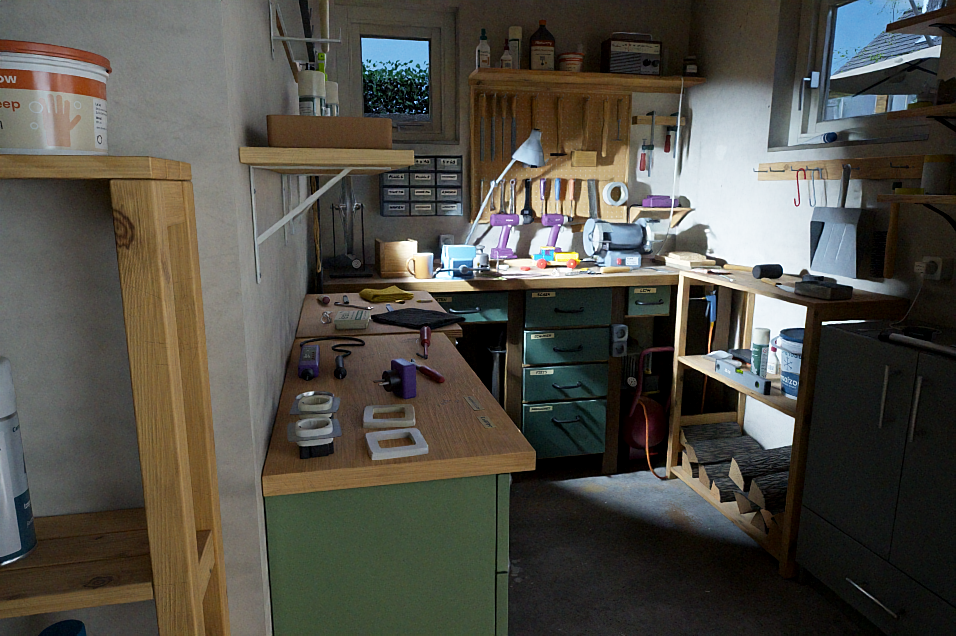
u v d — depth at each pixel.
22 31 0.613
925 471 1.583
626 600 1.984
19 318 0.661
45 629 0.663
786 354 2.153
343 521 0.844
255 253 0.834
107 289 0.674
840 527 1.862
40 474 0.695
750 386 2.263
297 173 1.301
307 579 0.849
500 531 0.902
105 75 0.571
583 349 2.685
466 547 0.893
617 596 2.003
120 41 0.633
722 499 2.482
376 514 0.853
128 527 0.680
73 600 0.573
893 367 1.661
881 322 1.932
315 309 1.887
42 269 0.657
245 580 0.771
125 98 0.644
